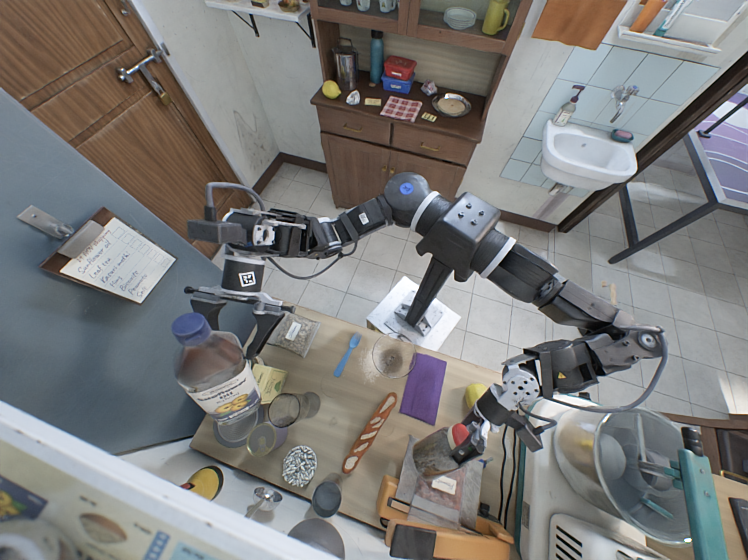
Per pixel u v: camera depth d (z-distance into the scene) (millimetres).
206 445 661
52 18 816
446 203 508
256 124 1824
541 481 573
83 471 158
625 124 1232
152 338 517
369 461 657
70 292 364
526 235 1997
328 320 822
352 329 811
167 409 613
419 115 1229
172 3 1111
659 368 382
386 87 1304
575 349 406
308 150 2064
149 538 145
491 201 1928
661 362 382
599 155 1300
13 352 323
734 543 639
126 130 1111
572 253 1935
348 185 1741
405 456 604
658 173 2382
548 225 1951
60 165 315
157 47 1119
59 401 389
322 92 1291
